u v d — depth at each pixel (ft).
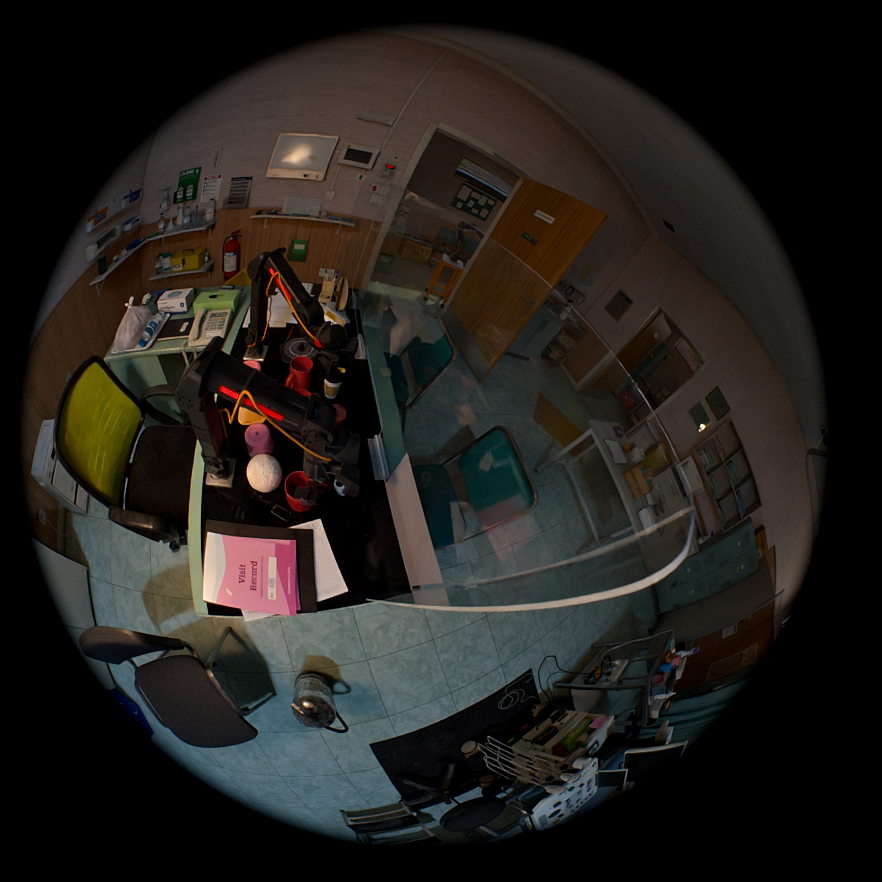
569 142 3.458
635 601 6.192
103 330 2.286
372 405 3.083
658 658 2.183
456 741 2.425
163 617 1.831
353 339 2.271
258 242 5.156
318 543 1.989
